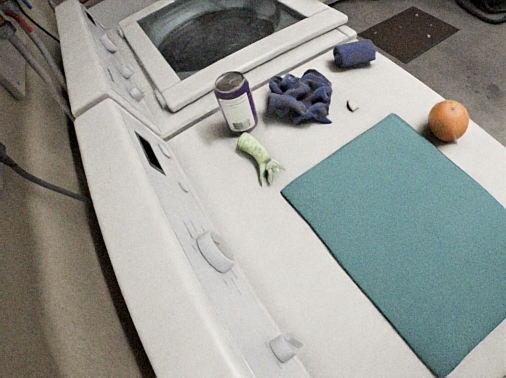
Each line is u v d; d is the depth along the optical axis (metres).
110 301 0.423
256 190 0.533
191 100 0.667
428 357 0.340
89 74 0.536
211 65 0.698
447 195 0.451
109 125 0.441
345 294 0.418
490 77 1.704
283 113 0.570
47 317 0.272
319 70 0.661
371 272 0.417
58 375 0.237
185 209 0.435
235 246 0.487
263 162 0.529
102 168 0.398
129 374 0.342
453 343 0.339
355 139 0.536
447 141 0.498
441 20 2.074
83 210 0.523
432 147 0.498
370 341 0.377
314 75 0.612
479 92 1.657
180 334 0.270
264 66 0.700
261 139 0.588
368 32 2.107
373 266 0.421
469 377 0.324
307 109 0.597
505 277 0.366
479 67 1.763
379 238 0.440
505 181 0.449
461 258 0.397
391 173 0.491
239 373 0.246
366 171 0.502
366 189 0.485
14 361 0.206
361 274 0.420
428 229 0.431
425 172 0.479
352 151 0.525
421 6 2.216
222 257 0.368
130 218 0.347
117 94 0.537
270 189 0.529
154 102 0.708
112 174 0.388
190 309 0.281
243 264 0.469
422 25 2.066
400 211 0.455
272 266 0.460
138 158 0.412
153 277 0.305
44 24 0.944
